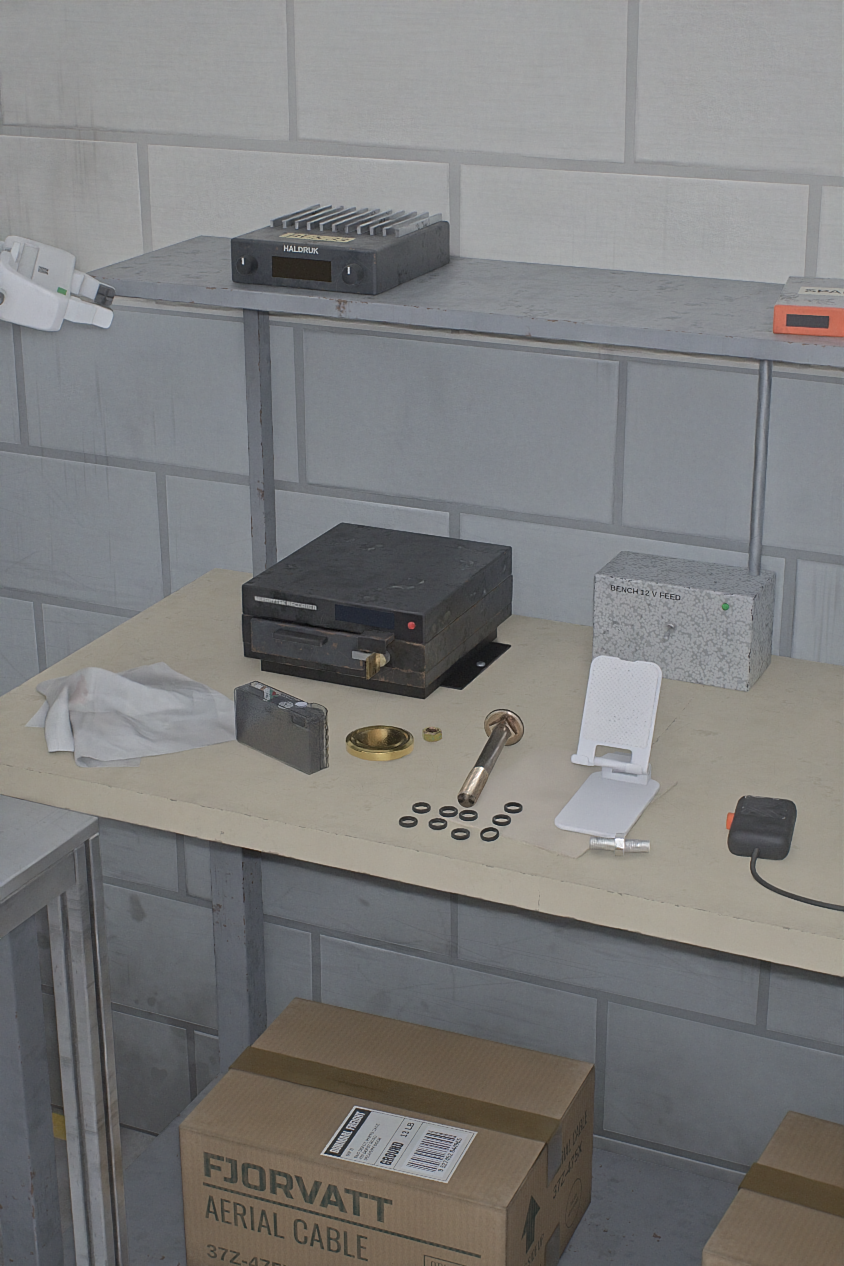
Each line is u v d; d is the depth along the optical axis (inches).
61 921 78.12
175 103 94.34
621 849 72.67
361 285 83.04
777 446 87.65
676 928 69.98
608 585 87.92
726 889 70.67
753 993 97.29
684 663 87.63
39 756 81.14
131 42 94.24
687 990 98.78
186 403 99.65
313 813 76.31
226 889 104.91
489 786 78.15
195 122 94.24
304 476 98.24
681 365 88.32
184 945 111.43
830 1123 91.42
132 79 94.86
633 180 86.40
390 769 79.88
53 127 97.60
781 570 89.49
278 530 99.83
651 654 88.16
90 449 103.00
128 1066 116.31
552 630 93.76
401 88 89.43
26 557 107.01
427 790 78.11
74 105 96.63
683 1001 99.09
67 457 103.80
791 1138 90.39
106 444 102.48
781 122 82.96
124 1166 114.68
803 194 83.56
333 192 92.51
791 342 75.26
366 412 95.55
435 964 104.67
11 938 85.67
